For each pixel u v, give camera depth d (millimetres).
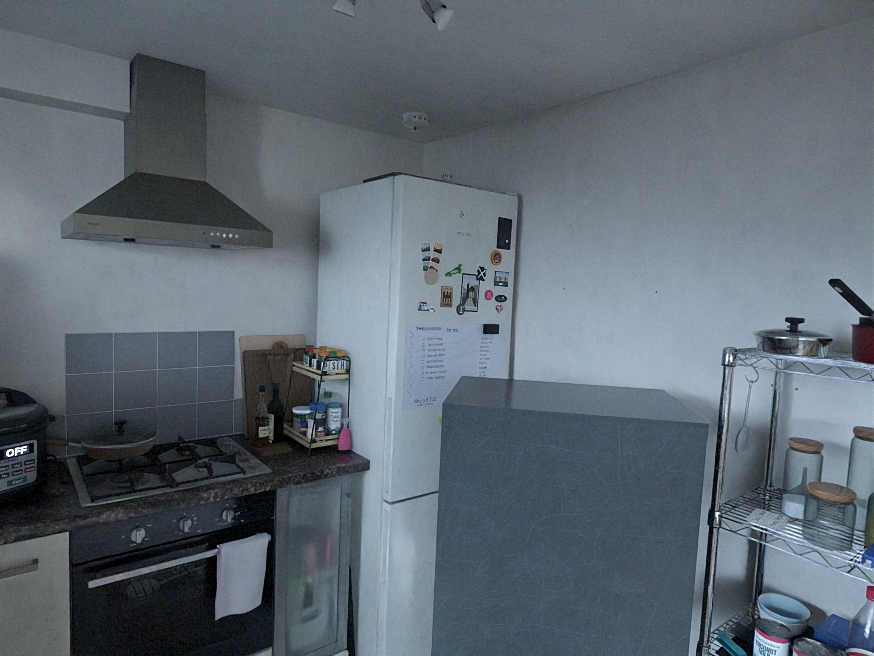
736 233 1674
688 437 1266
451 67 1864
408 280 2011
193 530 1771
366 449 2182
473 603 1373
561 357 2212
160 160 1925
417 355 2067
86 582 1595
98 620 1624
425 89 2087
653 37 1580
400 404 2040
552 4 1422
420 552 2167
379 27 1594
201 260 2274
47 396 1990
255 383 2371
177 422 2267
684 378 1811
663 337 1866
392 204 2014
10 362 1914
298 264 2539
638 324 1940
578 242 2138
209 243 1873
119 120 2049
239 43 1747
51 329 1979
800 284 1541
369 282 2143
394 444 2040
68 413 2028
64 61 1819
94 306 2054
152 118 1897
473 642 1380
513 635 1364
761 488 1555
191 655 1803
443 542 1373
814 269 1514
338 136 2605
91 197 2017
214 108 2252
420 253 2034
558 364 2225
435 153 2839
